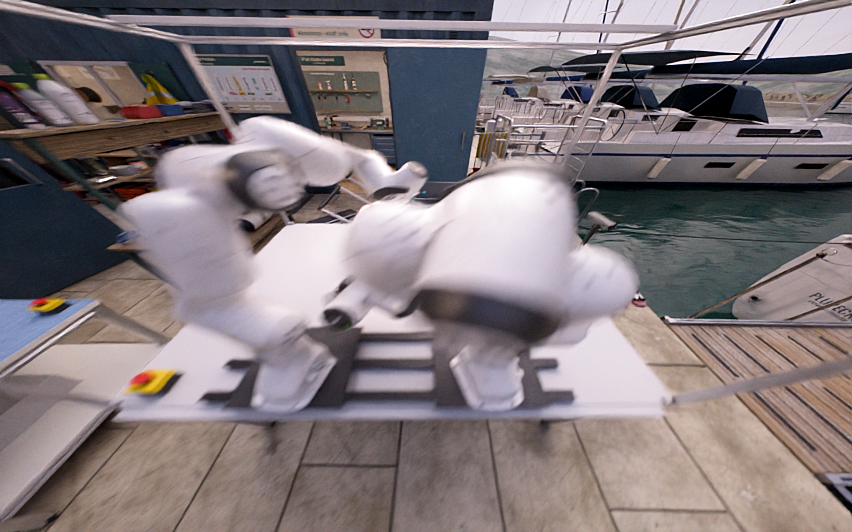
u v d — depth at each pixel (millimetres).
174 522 976
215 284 357
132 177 1440
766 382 470
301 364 602
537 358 727
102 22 609
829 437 1241
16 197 1766
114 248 1598
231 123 1017
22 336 939
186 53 836
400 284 268
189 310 403
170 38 771
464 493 1055
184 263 321
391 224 203
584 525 981
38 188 1845
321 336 777
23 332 954
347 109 4784
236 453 1161
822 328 1816
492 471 1116
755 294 2754
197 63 866
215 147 322
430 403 645
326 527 969
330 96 4613
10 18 2405
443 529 968
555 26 651
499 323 132
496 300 134
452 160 3254
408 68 2559
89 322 1788
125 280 2174
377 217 206
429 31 2430
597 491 1065
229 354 756
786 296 2516
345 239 228
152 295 2023
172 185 327
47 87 1140
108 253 2281
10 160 1685
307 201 3707
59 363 1308
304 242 1303
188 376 697
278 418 616
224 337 425
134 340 1666
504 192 173
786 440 1229
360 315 497
